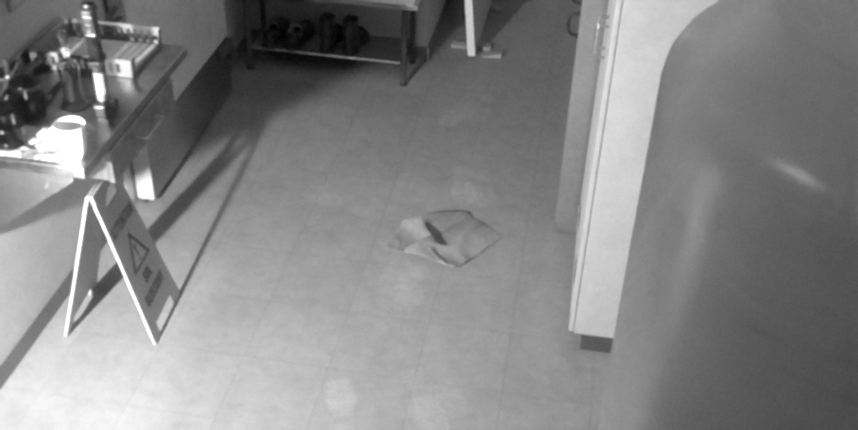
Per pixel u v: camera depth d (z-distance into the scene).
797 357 0.765
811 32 0.784
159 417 3.268
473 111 4.993
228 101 4.995
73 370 3.430
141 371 3.437
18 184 2.872
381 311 3.733
